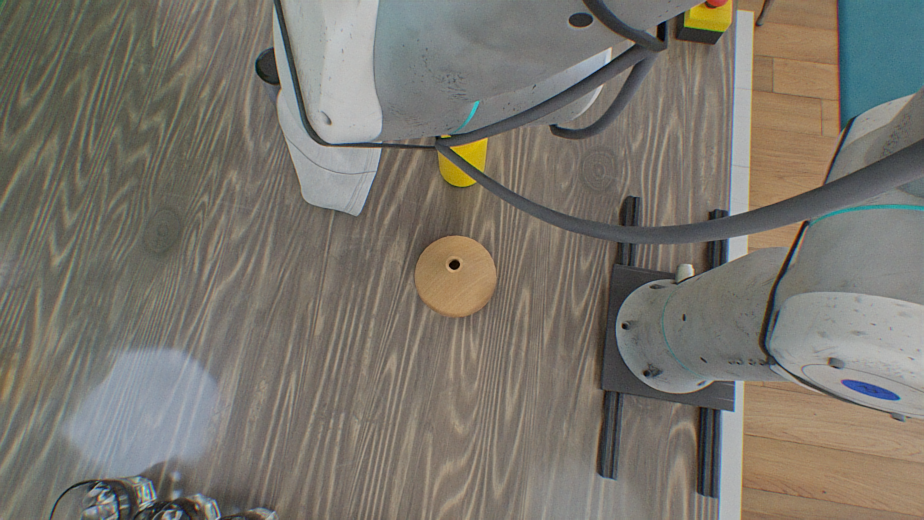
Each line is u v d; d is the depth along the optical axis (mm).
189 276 738
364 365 703
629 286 700
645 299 655
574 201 761
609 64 208
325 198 701
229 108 808
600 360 701
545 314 718
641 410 683
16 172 784
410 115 250
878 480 1428
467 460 670
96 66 831
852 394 336
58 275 741
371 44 216
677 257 737
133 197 771
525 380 695
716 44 827
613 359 675
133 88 819
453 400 690
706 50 824
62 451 679
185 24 849
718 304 442
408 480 665
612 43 177
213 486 666
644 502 655
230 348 711
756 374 441
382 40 210
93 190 775
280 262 742
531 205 253
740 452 671
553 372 697
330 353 708
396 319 719
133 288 735
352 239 750
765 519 1406
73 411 692
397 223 755
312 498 661
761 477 1434
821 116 1719
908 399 297
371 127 264
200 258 745
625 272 705
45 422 689
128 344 714
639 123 792
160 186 775
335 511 656
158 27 848
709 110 796
